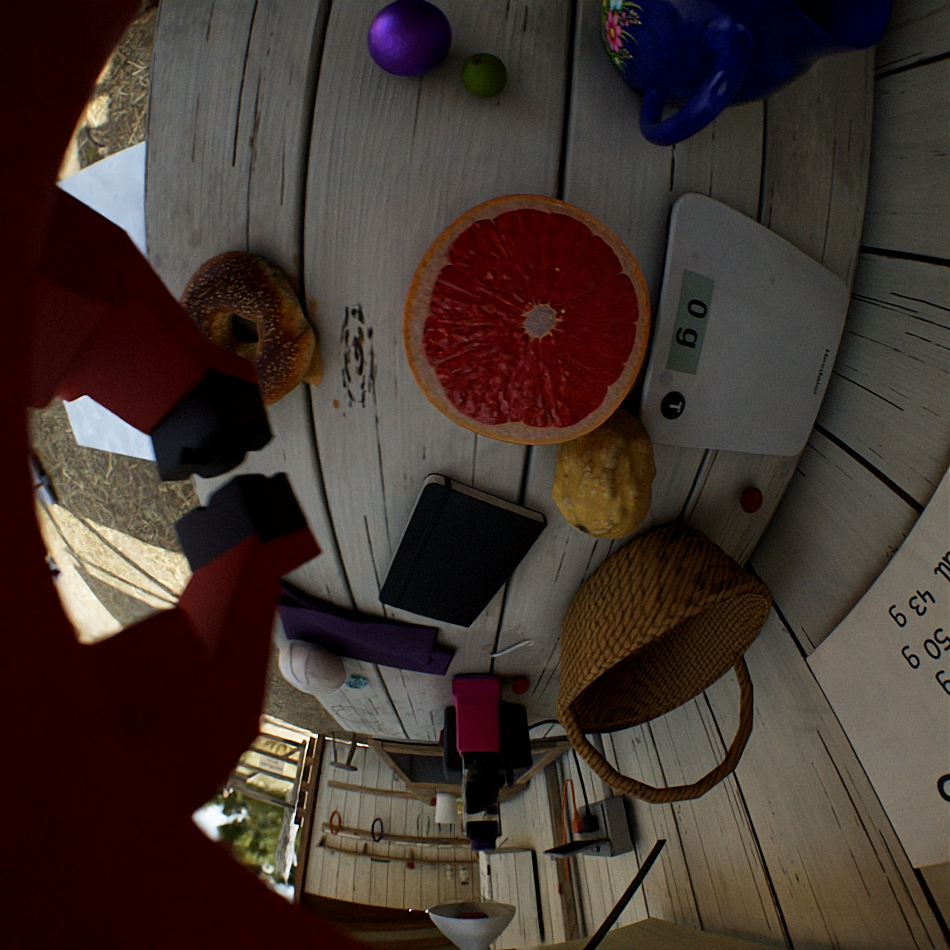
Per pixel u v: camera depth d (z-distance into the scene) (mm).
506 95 115
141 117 382
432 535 243
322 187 135
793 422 205
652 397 191
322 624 299
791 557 270
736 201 140
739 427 205
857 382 187
